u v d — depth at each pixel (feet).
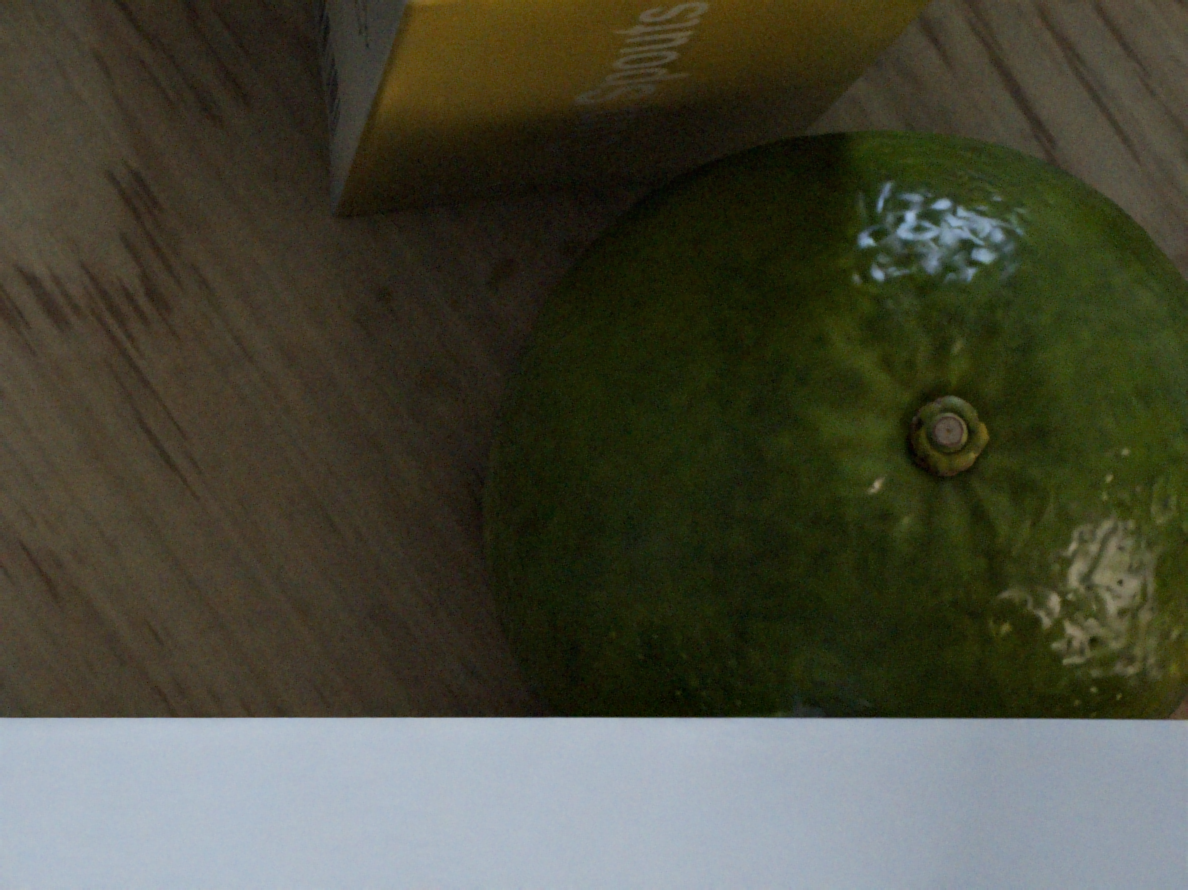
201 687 1.278
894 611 1.045
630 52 1.039
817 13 1.020
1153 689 1.086
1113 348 1.058
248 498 1.280
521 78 1.059
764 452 1.049
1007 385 1.048
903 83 1.285
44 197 1.285
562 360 1.108
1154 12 1.285
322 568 1.279
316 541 1.280
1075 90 1.284
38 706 1.278
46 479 1.281
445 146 1.156
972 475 1.047
